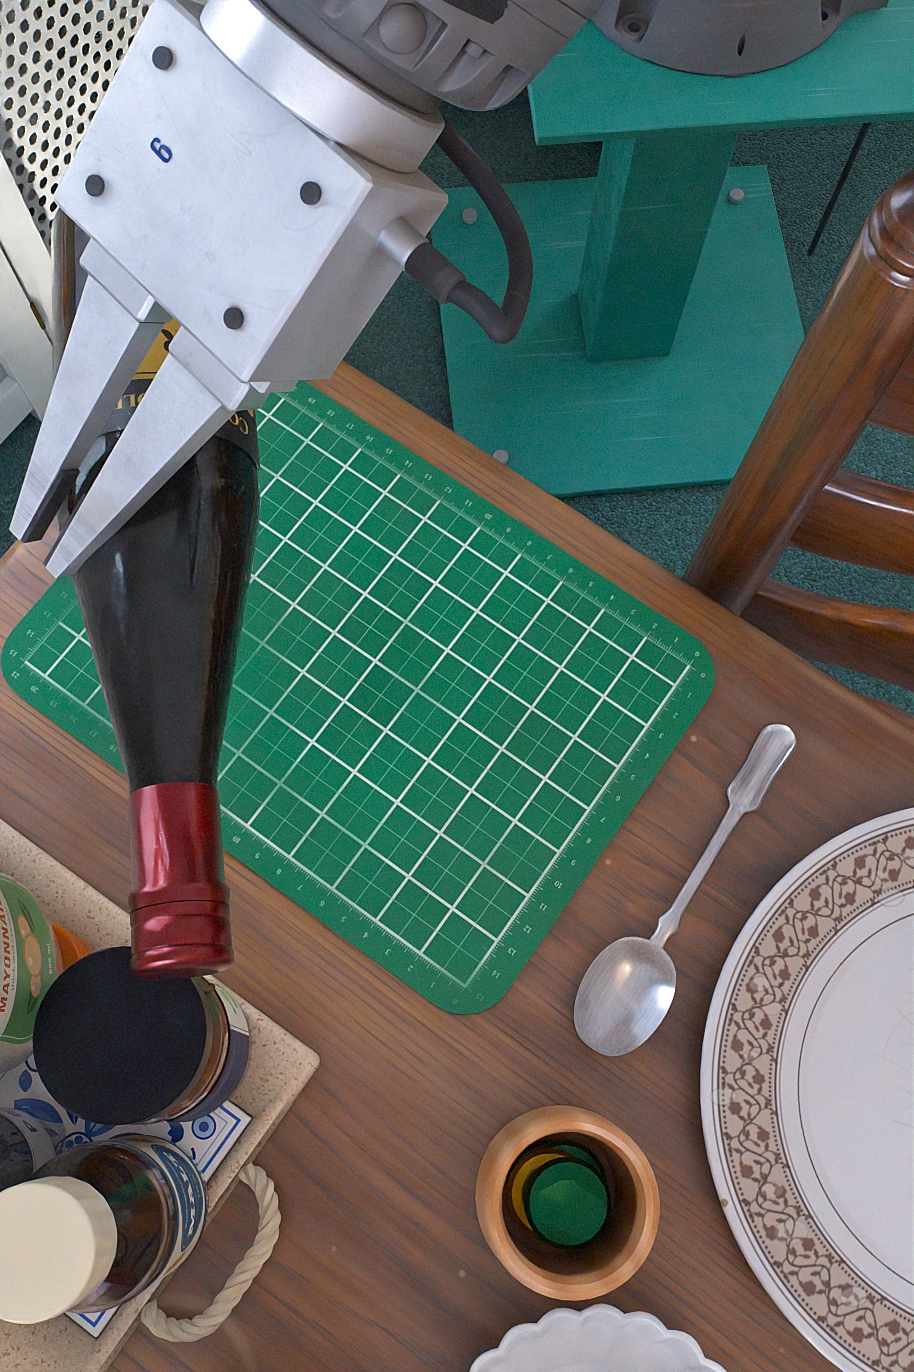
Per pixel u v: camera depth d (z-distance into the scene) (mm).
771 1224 534
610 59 1008
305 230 340
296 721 617
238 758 611
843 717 624
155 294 365
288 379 380
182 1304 540
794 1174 544
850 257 467
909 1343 522
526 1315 540
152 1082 437
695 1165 560
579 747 615
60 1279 386
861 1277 532
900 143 1651
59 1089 435
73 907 578
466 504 653
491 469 664
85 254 392
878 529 596
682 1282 545
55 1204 393
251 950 586
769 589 690
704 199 1258
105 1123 432
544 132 985
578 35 1015
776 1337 538
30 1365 520
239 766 610
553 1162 520
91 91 1266
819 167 1637
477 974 581
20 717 619
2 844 587
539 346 1536
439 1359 535
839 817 608
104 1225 405
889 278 451
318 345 378
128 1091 436
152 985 447
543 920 589
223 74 340
